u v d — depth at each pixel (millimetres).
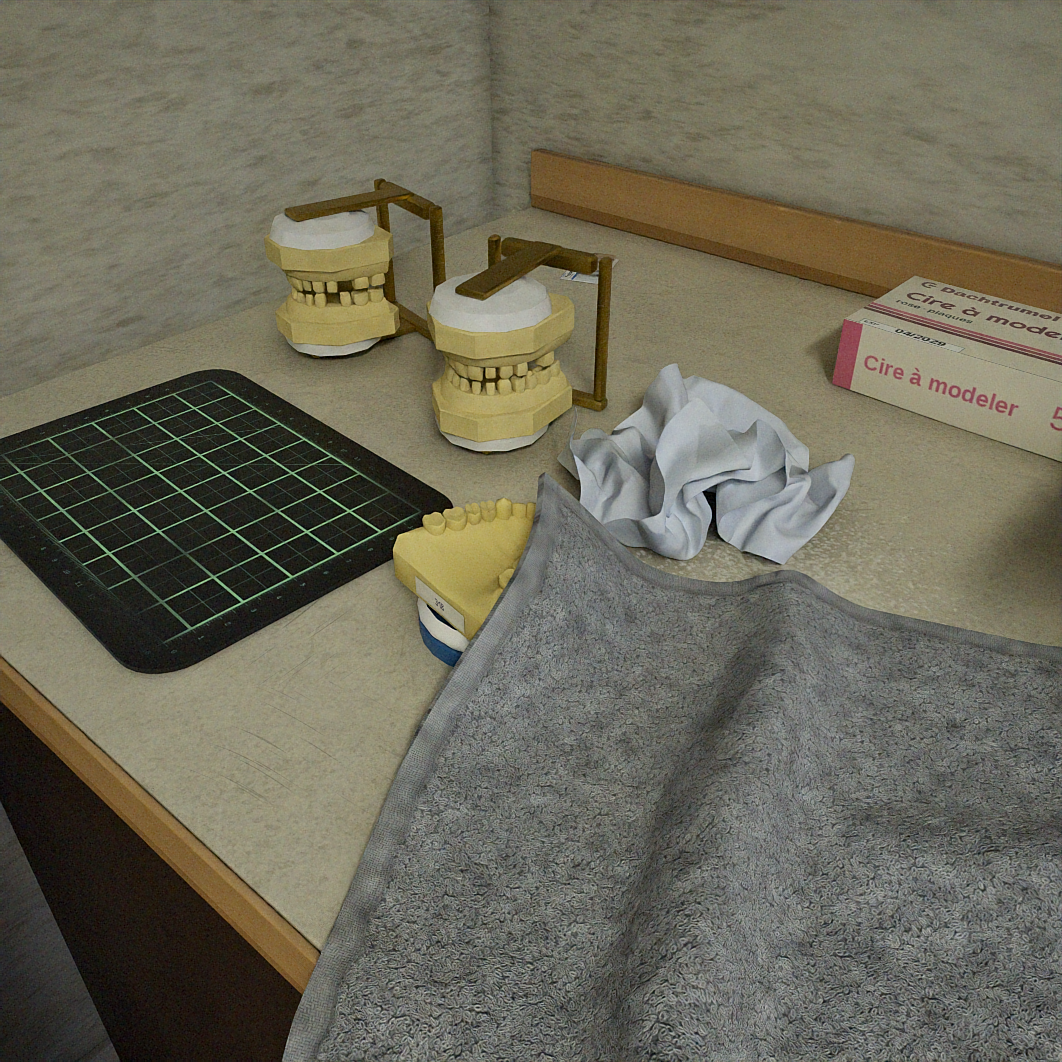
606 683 394
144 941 588
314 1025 283
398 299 731
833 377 616
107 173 663
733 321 700
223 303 770
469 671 365
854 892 316
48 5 597
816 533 488
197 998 559
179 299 739
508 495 515
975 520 498
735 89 750
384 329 636
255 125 734
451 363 524
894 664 404
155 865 484
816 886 319
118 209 678
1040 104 624
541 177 889
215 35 684
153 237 705
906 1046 277
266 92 730
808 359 650
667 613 430
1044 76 616
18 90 602
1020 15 610
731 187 788
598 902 314
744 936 286
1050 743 367
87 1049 971
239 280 773
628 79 806
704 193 789
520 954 299
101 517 491
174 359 647
